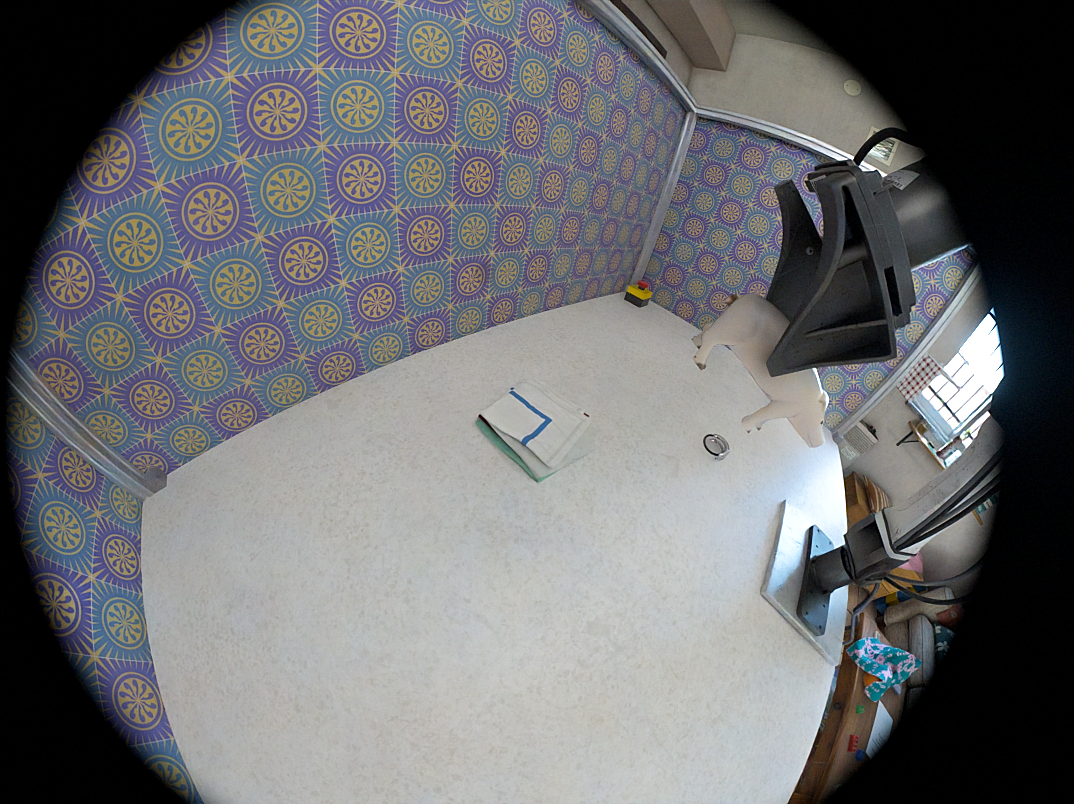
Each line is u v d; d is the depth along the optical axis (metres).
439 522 0.302
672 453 0.412
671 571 0.282
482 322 0.572
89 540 0.101
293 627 0.194
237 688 0.133
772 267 0.531
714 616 0.241
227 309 0.233
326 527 0.274
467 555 0.280
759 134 0.350
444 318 0.498
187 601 0.168
